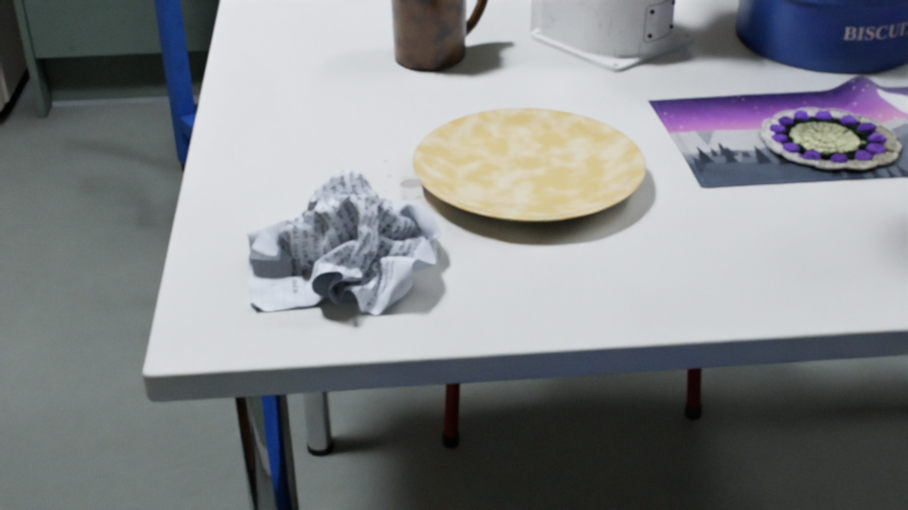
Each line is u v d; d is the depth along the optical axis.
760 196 0.987
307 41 1.275
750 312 0.847
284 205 0.979
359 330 0.831
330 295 0.841
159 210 2.405
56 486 1.733
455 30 1.191
